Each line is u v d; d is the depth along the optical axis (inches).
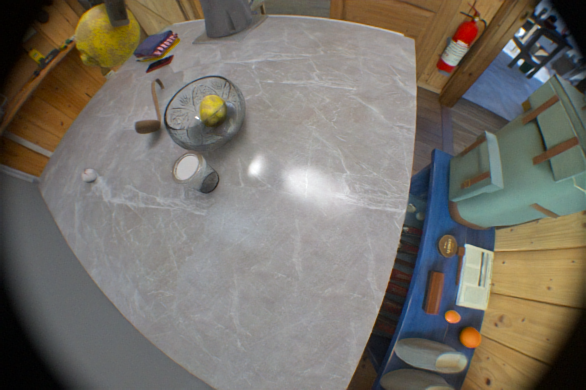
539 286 11.01
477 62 33.60
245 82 19.32
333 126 15.98
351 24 23.78
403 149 14.68
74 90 28.60
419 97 53.44
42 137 24.44
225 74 20.39
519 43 57.37
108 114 21.09
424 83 53.28
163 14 51.03
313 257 12.16
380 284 11.08
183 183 11.20
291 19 25.53
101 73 33.57
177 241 13.15
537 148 9.96
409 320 18.16
